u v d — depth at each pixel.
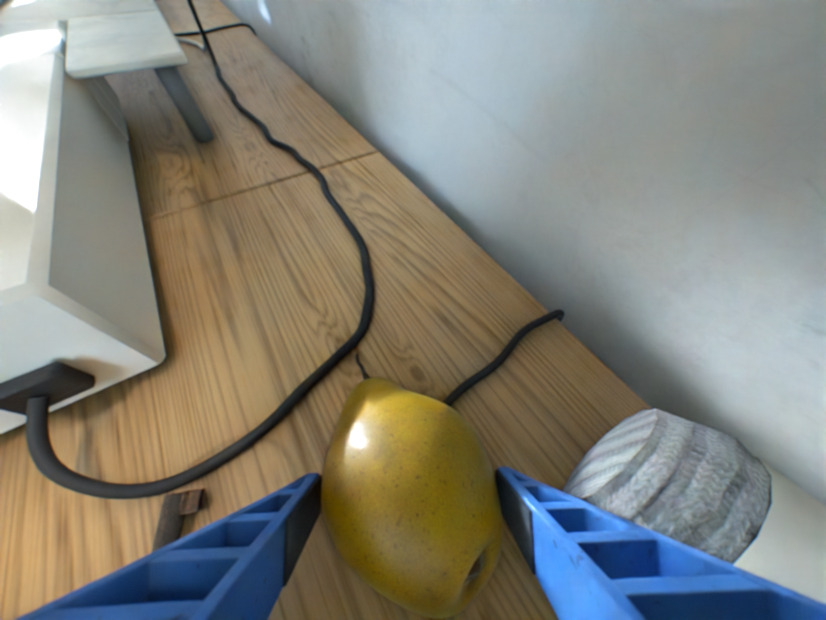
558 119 0.169
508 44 0.175
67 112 0.196
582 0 0.136
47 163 0.150
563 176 0.182
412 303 0.196
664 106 0.128
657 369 0.186
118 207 0.197
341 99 0.416
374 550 0.078
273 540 0.068
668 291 0.160
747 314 0.135
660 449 0.093
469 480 0.087
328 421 0.152
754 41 0.101
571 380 0.167
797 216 0.110
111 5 0.322
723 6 0.104
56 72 0.217
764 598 0.050
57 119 0.180
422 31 0.228
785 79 0.099
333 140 0.316
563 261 0.211
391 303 0.195
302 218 0.243
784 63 0.098
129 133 0.316
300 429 0.149
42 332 0.116
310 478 0.099
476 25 0.187
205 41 0.404
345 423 0.106
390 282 0.206
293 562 0.078
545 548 0.071
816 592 0.070
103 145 0.226
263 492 0.134
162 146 0.302
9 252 0.113
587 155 0.164
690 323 0.158
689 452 0.091
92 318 0.125
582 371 0.170
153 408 0.154
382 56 0.287
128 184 0.234
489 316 0.191
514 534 0.088
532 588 0.117
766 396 0.143
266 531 0.069
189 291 0.198
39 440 0.123
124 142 0.278
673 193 0.139
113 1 0.332
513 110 0.191
